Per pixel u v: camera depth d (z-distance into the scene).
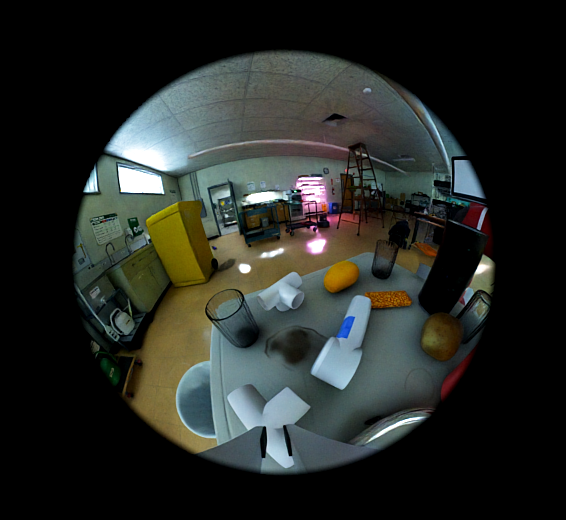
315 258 1.976
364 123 1.502
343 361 0.106
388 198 6.581
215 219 4.444
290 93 0.889
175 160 1.981
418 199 4.530
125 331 0.589
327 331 0.204
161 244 1.371
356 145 1.986
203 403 0.304
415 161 2.615
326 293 0.292
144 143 0.765
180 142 1.400
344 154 3.984
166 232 1.309
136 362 0.453
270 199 4.651
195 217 1.625
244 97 0.857
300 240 2.813
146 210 1.709
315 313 0.246
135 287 0.909
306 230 3.500
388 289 0.253
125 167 0.807
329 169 4.966
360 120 1.428
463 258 0.073
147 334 0.839
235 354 0.181
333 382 0.099
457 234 0.079
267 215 5.062
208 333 0.962
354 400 0.089
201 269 1.665
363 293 0.265
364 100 0.775
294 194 4.493
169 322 1.053
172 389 0.424
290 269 1.796
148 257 1.277
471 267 0.060
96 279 0.398
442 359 0.056
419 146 1.464
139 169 1.214
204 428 0.154
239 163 3.799
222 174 3.782
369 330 0.181
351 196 6.129
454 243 0.088
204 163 3.019
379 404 0.070
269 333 0.219
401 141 1.691
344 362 0.104
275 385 0.131
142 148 0.834
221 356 0.177
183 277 1.669
